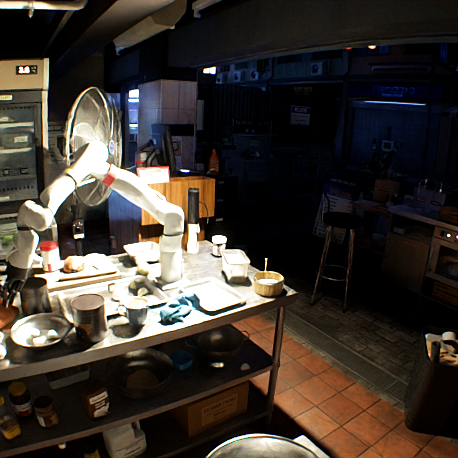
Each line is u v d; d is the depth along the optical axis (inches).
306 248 180.30
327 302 126.17
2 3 55.16
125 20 62.93
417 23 48.47
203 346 66.98
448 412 62.67
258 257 165.98
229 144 240.42
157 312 52.59
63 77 168.32
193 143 134.50
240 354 67.64
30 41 149.83
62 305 50.81
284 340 102.89
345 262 156.85
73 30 80.74
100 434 59.23
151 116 131.32
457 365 61.70
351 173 471.50
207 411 61.53
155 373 59.74
